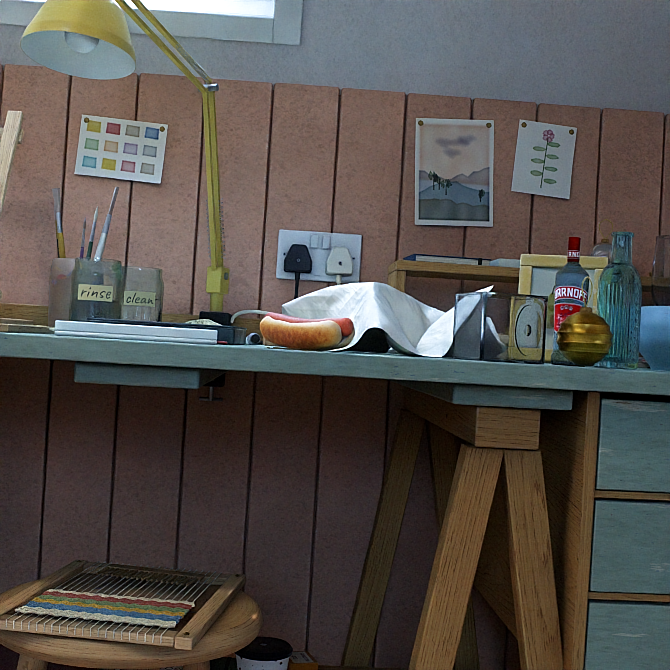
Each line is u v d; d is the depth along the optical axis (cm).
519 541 109.4
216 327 127.1
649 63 173.7
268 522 176.2
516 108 179.6
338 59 173.7
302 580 176.5
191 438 175.7
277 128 177.1
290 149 177.2
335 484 177.0
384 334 127.9
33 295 174.4
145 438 175.2
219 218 167.8
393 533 165.8
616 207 180.4
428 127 178.5
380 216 178.0
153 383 104.5
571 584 108.5
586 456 107.0
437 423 133.7
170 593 116.9
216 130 166.3
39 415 174.2
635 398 164.1
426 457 178.0
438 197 178.3
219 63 174.4
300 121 177.3
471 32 169.6
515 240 179.3
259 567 176.1
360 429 177.4
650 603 108.0
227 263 176.4
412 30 169.4
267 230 176.8
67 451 174.5
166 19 167.2
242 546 176.0
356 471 177.3
